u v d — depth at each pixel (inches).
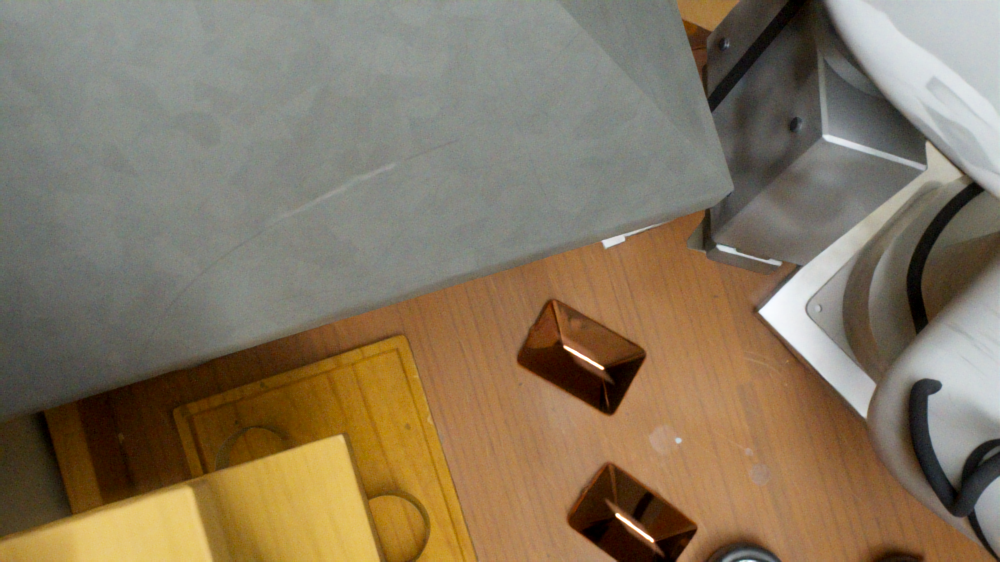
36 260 16.82
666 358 38.94
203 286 17.73
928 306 33.15
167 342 18.29
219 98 15.76
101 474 36.62
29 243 16.62
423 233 17.93
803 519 38.67
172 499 11.38
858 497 38.69
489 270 19.75
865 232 38.38
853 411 38.35
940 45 17.05
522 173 17.59
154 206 16.64
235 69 15.53
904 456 26.66
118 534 11.37
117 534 11.37
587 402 38.31
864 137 20.77
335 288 18.28
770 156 21.88
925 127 18.01
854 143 20.63
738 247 23.29
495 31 15.96
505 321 39.03
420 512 36.86
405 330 39.03
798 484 38.72
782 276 39.06
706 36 38.75
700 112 18.40
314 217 17.33
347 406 38.67
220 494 21.56
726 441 38.80
